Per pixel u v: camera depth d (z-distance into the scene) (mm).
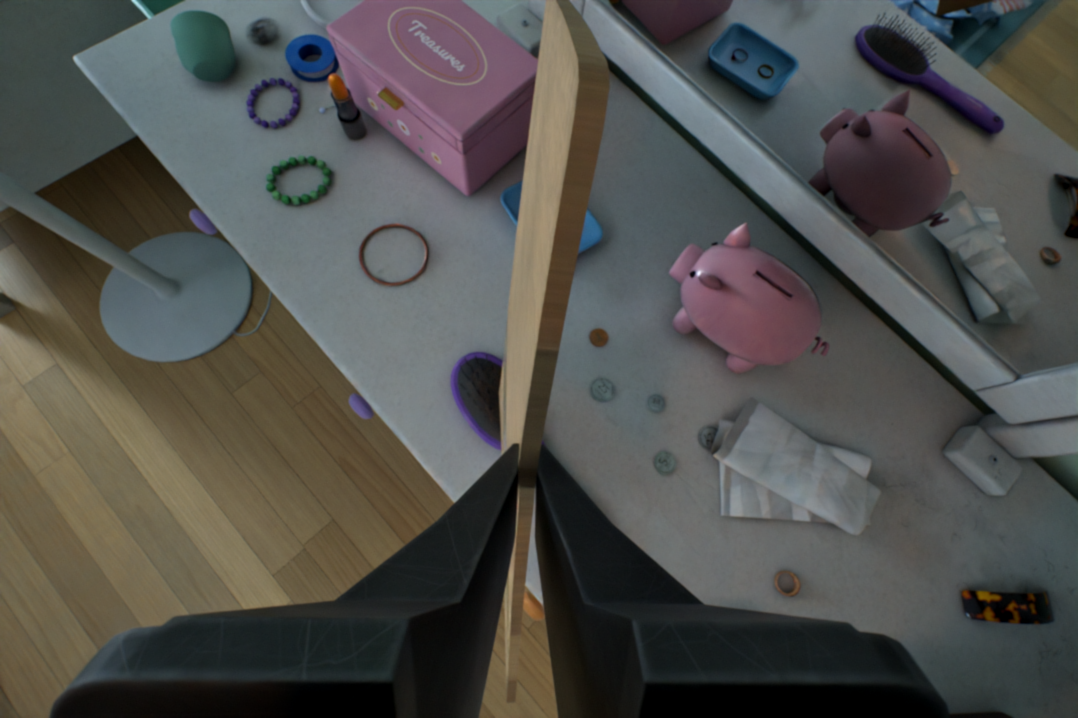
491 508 91
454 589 69
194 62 505
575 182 69
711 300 429
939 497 491
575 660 74
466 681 75
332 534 1154
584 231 527
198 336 1224
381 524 1170
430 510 1189
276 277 486
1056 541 491
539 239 98
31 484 1121
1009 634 461
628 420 482
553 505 93
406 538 1167
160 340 1211
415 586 69
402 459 1215
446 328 489
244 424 1201
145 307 1217
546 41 158
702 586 446
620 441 475
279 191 512
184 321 1222
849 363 522
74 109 1008
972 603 459
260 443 1193
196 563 1110
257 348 1254
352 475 1193
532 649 1129
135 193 1335
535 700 1102
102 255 1016
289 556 1132
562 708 85
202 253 1279
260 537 1137
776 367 512
